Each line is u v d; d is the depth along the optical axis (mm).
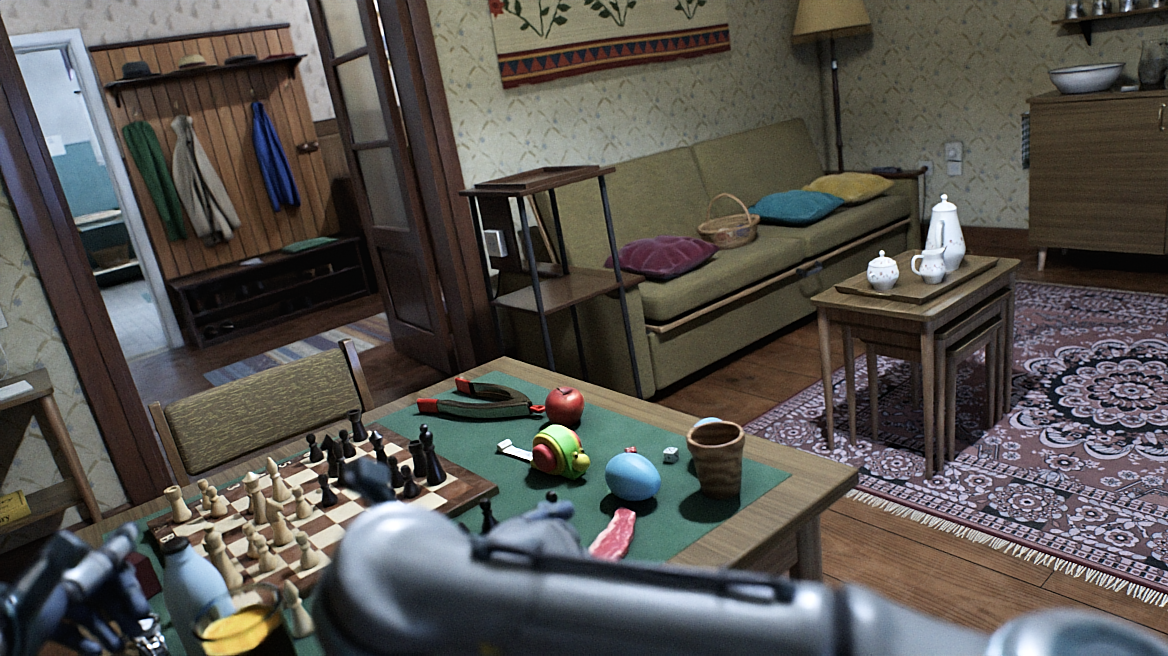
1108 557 1774
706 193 3717
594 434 1175
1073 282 3573
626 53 3830
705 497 955
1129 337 2888
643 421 1192
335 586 373
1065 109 3422
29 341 2458
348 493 1092
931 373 2098
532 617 366
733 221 3770
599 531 922
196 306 5040
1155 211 3275
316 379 1784
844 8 4155
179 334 5245
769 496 933
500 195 2393
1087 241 3537
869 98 4639
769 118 4594
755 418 2785
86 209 8458
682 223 3584
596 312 2962
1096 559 1775
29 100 2514
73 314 2512
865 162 4809
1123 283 3452
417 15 3104
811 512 905
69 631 566
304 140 5574
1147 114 3178
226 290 5414
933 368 2100
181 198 5080
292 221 5616
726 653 347
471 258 3449
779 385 3034
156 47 4871
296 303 5588
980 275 2261
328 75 3782
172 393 4264
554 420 1197
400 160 3410
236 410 1696
